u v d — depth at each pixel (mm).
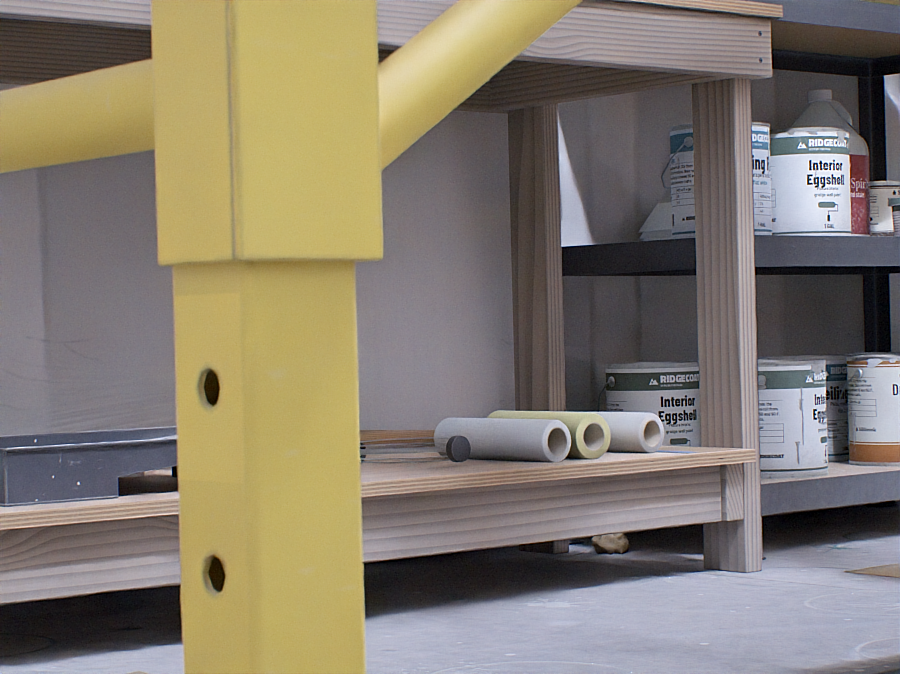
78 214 3101
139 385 3164
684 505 3117
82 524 2467
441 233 3544
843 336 4214
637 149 3847
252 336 557
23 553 2418
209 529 572
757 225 3495
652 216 3760
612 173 3804
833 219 3637
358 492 579
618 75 3318
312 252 564
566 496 2965
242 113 550
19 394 3034
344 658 575
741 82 3194
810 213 3626
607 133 3798
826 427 3546
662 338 3883
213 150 557
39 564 2431
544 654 2457
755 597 2911
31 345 3048
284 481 563
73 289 3094
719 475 3167
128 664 2463
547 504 2941
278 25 558
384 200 3467
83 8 2422
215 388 595
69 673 2409
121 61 3098
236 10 549
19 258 3037
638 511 3056
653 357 3867
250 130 551
